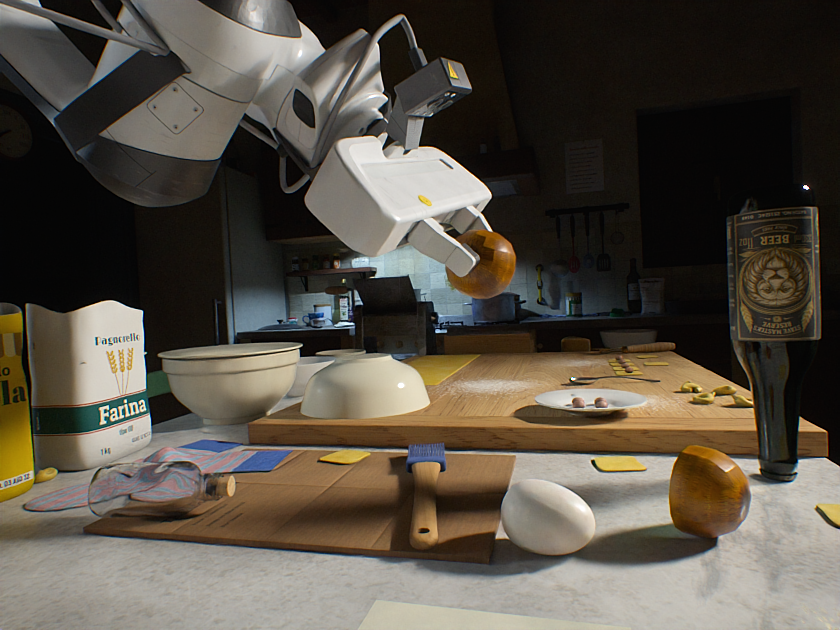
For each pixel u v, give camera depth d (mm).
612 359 1057
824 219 2796
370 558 331
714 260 3058
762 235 407
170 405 3142
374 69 388
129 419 603
